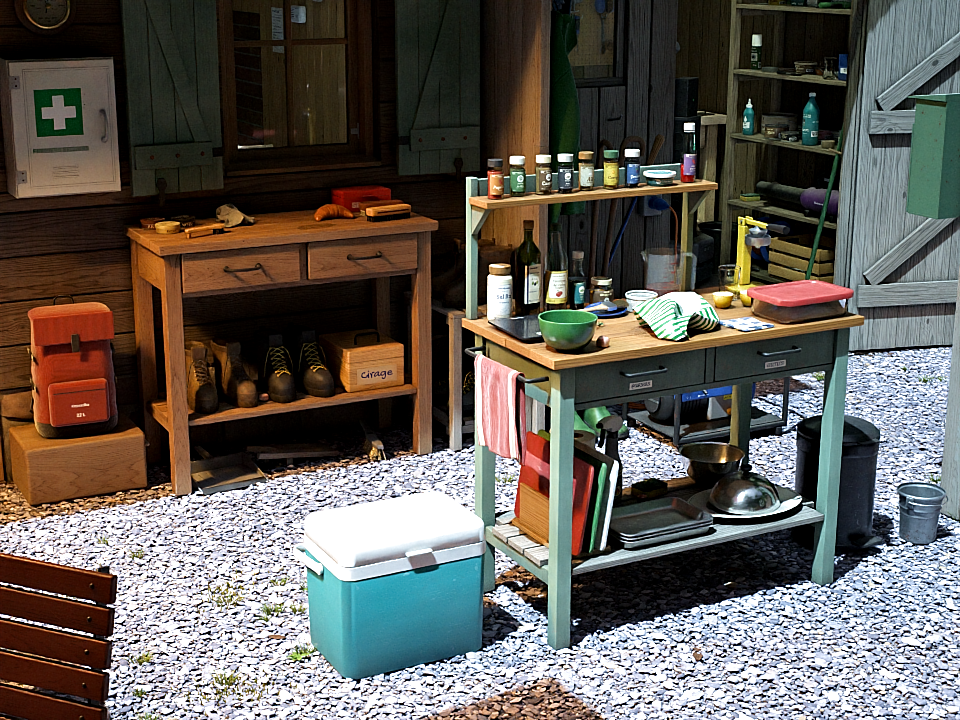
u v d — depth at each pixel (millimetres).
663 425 5654
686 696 3729
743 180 8606
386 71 5520
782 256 7868
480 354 4004
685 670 3869
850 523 4585
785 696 3740
